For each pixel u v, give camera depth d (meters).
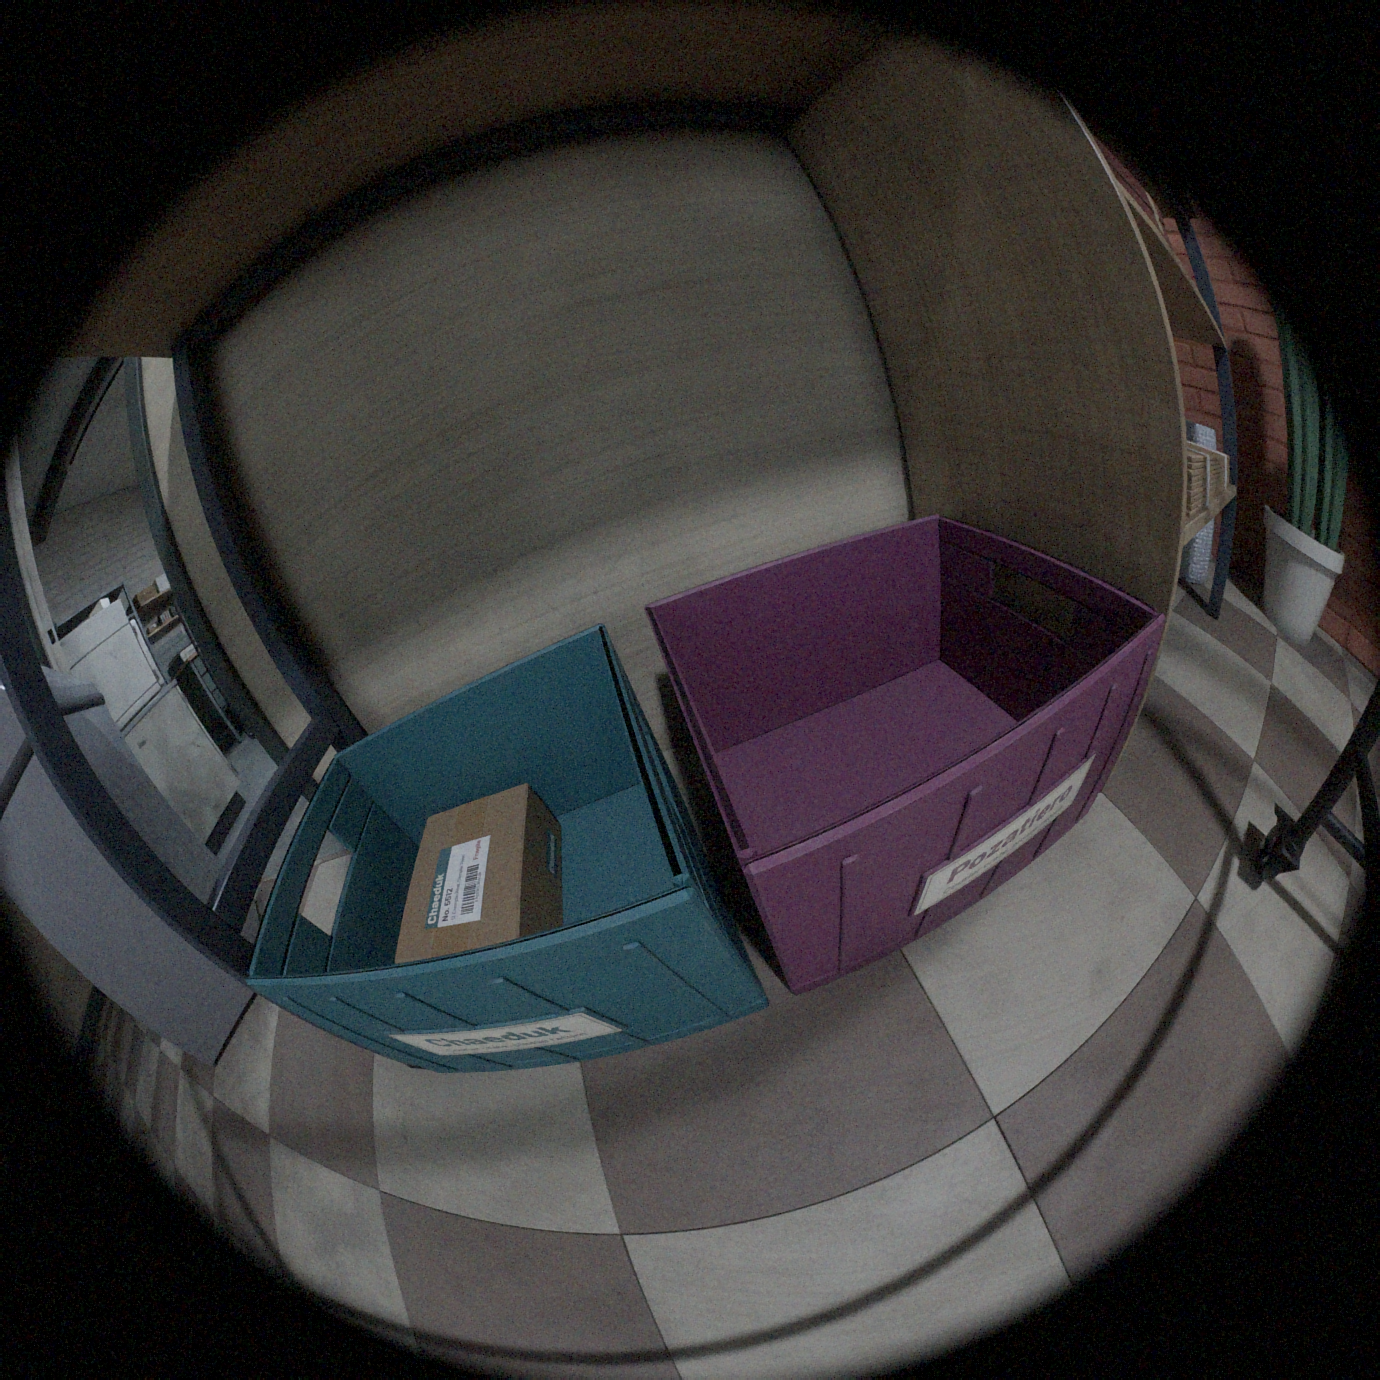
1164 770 0.250
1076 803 0.243
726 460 0.411
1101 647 0.229
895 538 0.402
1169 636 0.370
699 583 0.479
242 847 0.198
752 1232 0.104
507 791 0.433
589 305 0.288
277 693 0.394
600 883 0.398
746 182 0.206
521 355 0.302
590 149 0.148
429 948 0.280
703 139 0.153
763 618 0.424
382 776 0.400
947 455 0.360
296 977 0.135
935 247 0.171
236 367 0.163
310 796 0.471
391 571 0.379
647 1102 0.228
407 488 0.341
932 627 0.475
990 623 0.378
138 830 0.207
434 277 0.218
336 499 0.317
